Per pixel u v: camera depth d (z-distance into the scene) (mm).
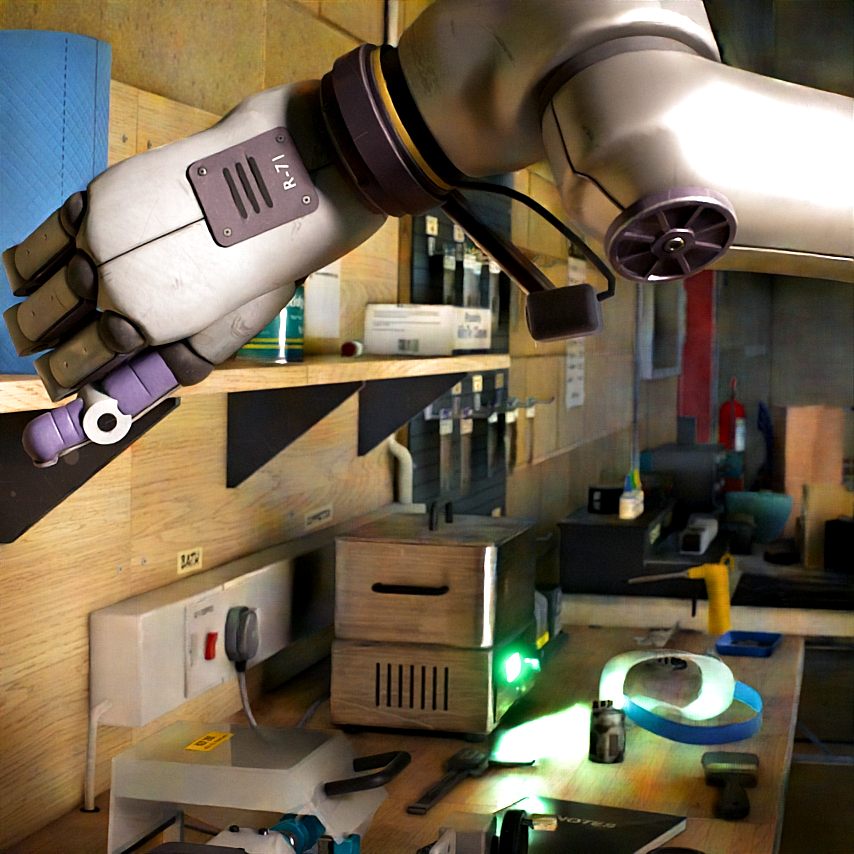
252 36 2006
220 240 641
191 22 1816
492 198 3266
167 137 1708
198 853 962
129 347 650
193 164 644
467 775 1697
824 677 6736
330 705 2011
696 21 595
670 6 590
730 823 1537
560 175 587
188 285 642
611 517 3847
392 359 1994
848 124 599
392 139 628
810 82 16669
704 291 9042
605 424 5133
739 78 585
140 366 668
